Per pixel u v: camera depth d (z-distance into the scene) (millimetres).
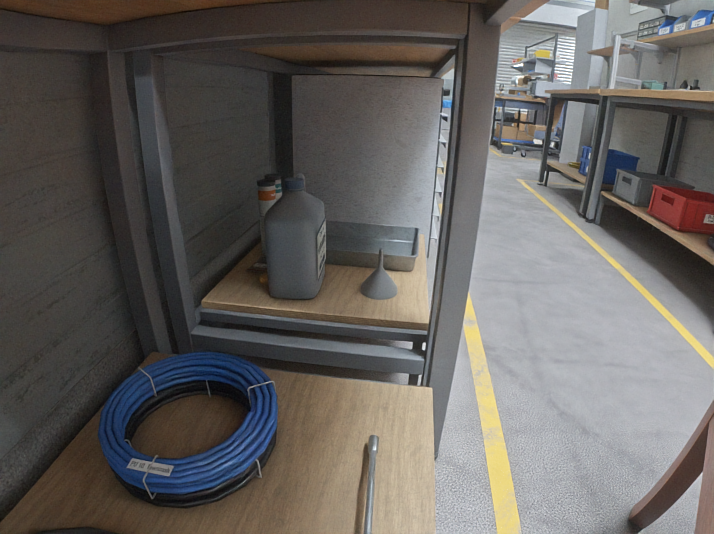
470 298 1502
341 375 1078
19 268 503
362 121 1449
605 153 2316
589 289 1592
